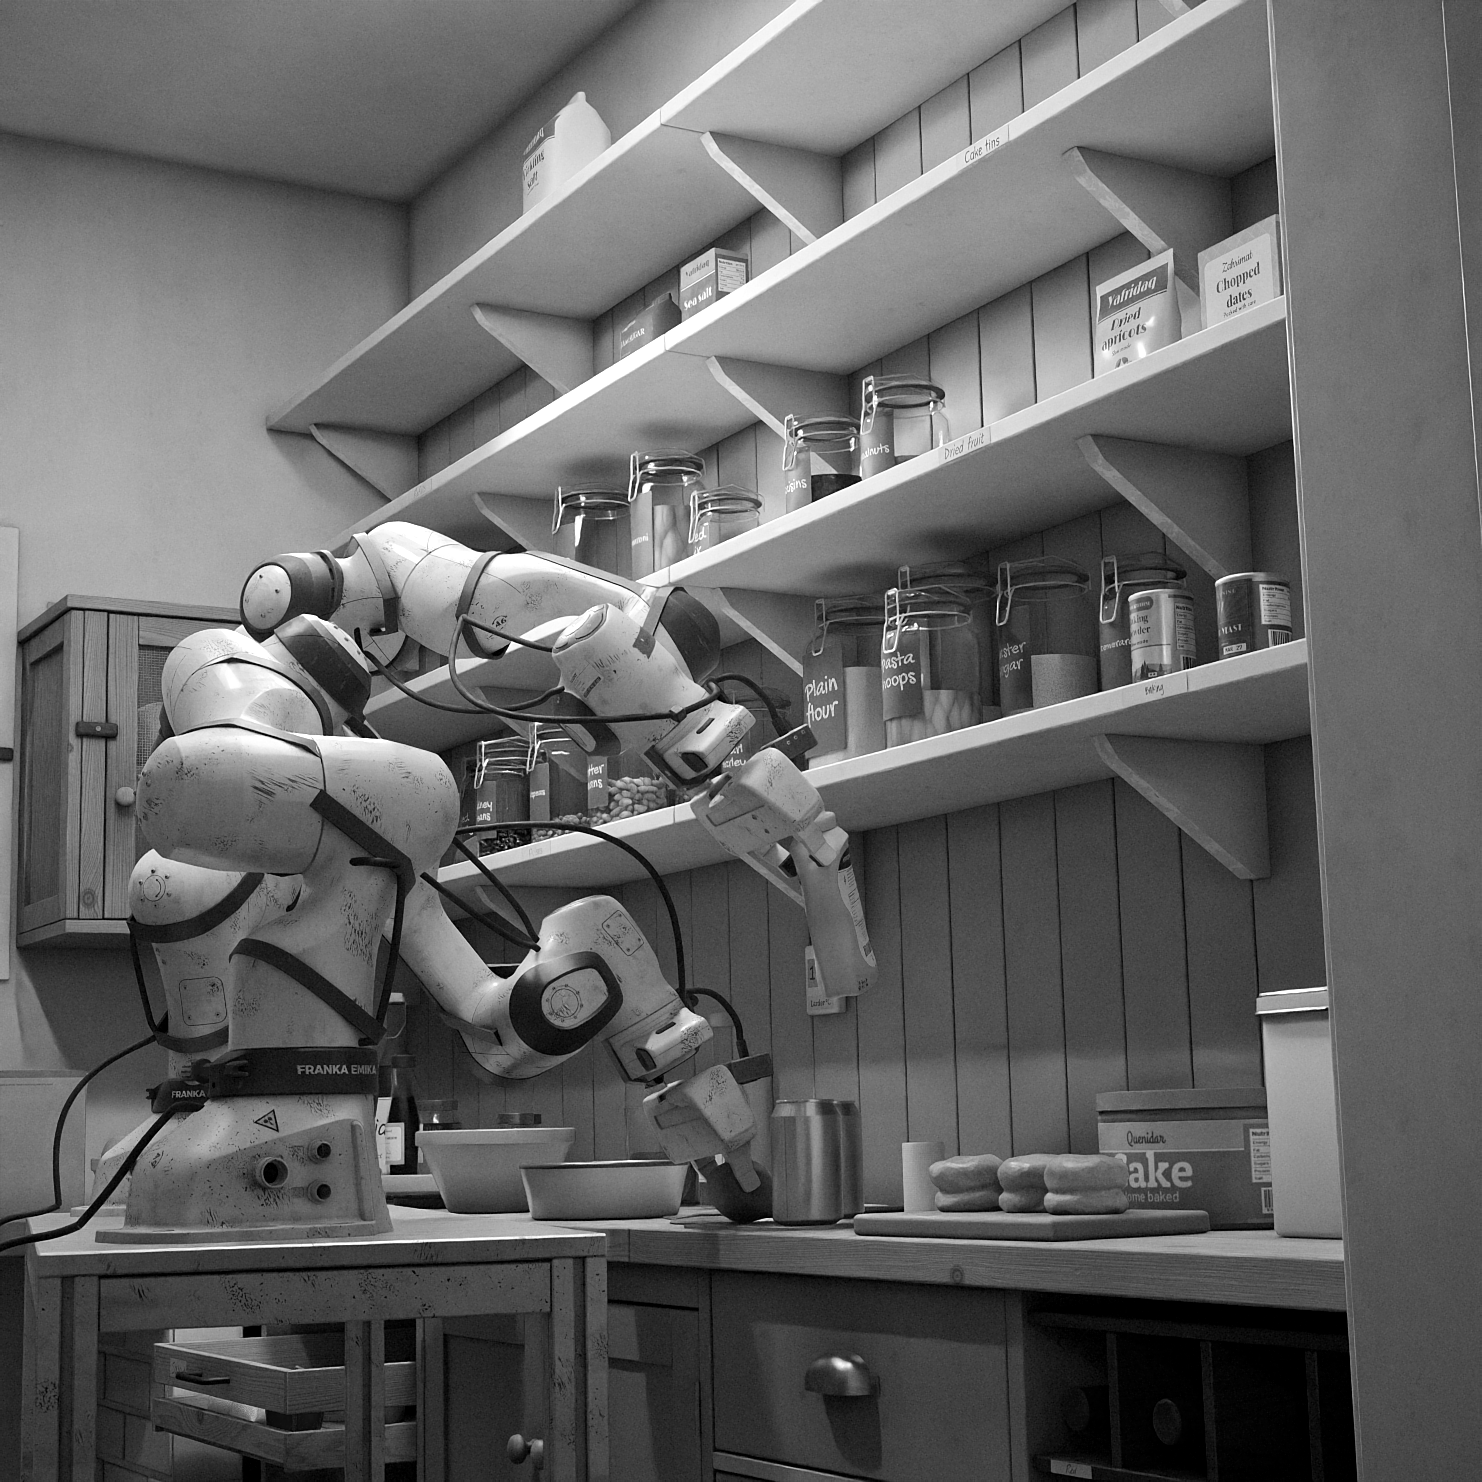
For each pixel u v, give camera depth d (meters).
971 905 2.736
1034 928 2.633
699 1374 2.361
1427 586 1.359
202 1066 1.897
